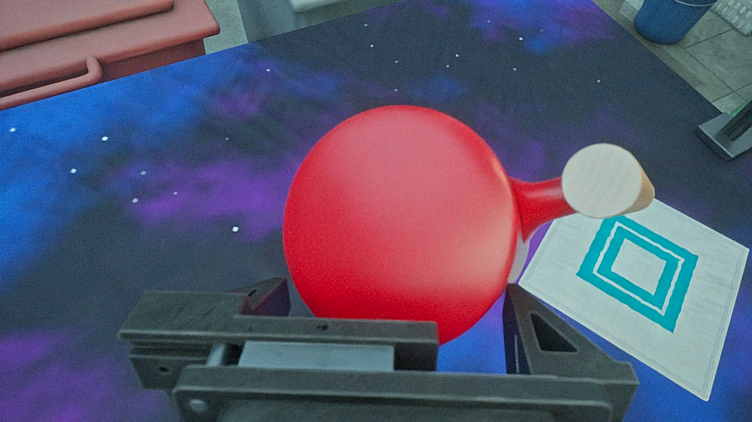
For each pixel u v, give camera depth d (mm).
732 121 614
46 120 558
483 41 704
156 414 407
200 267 480
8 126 549
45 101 572
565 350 160
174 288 466
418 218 161
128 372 422
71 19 653
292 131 582
